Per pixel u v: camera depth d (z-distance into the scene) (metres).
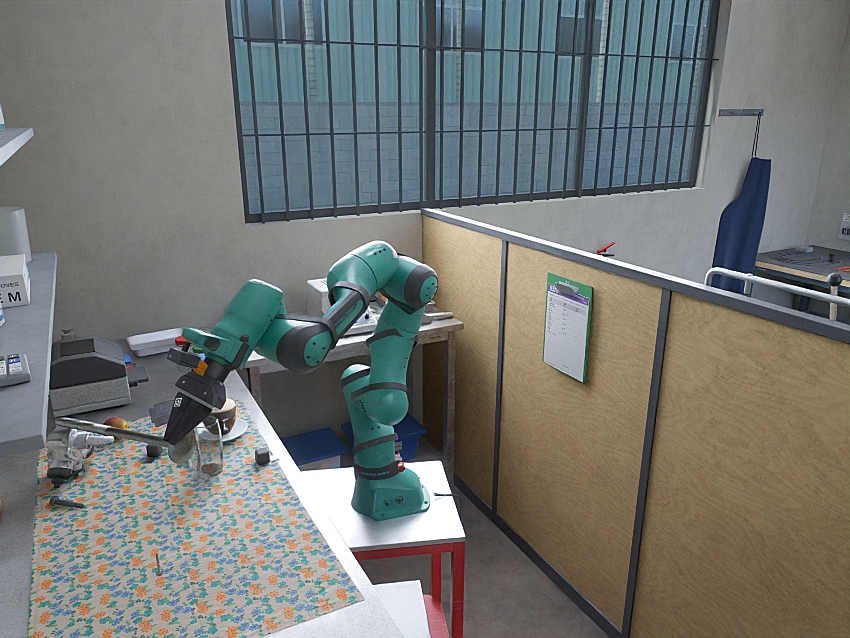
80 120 2.320
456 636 1.768
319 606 1.190
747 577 1.724
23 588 1.239
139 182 2.465
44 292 1.526
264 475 1.611
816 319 1.458
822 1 3.957
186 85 2.448
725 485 1.742
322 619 1.161
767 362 1.576
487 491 2.907
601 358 2.102
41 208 2.340
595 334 2.111
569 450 2.326
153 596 1.216
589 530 2.293
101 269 2.488
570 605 2.415
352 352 2.569
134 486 1.566
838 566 1.496
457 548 1.678
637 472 2.033
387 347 1.647
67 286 2.449
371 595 1.218
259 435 1.807
